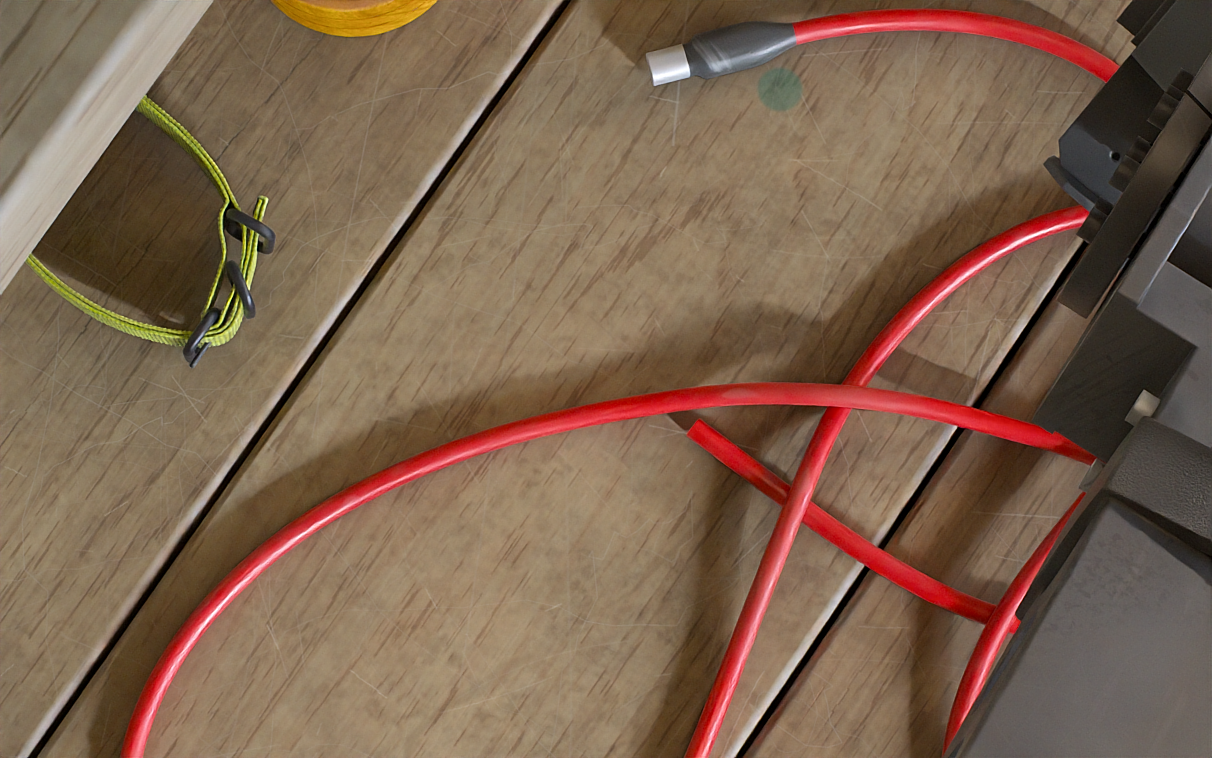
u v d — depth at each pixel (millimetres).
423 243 862
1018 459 850
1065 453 846
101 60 355
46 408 856
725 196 863
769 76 868
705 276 860
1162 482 466
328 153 866
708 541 848
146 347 858
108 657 846
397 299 860
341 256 862
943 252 860
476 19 872
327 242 862
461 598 846
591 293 859
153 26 359
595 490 851
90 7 356
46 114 354
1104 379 502
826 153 865
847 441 852
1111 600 452
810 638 844
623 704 841
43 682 844
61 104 354
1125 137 697
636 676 842
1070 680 441
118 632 851
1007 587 845
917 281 859
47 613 847
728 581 846
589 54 870
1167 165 508
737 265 860
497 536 849
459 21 872
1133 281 490
